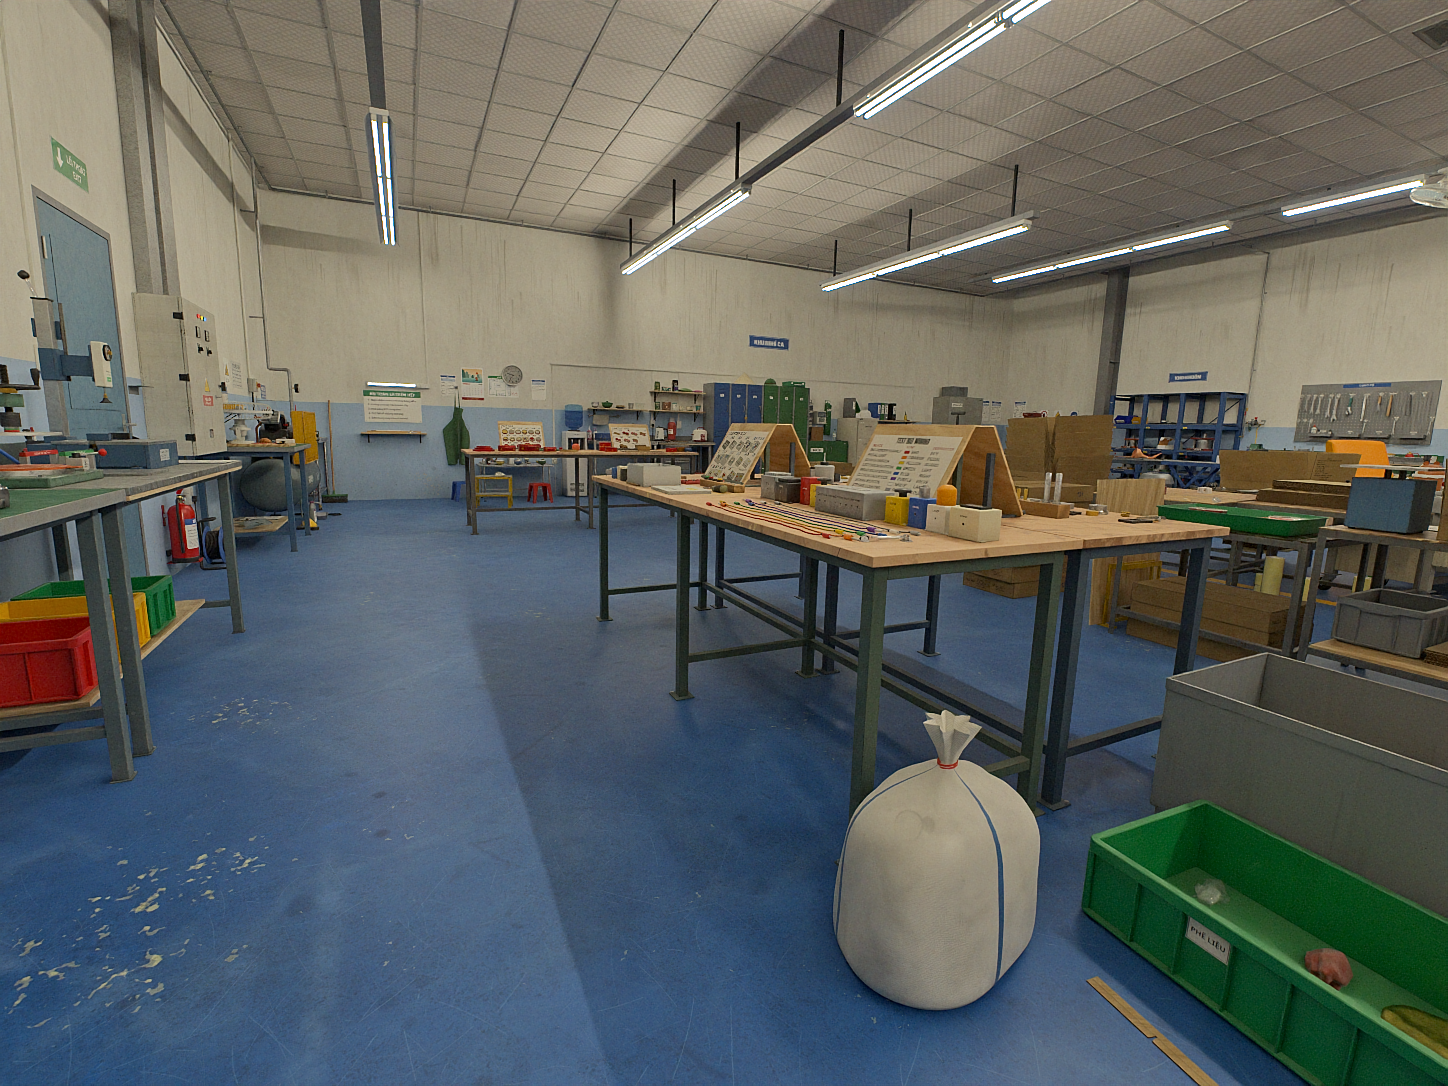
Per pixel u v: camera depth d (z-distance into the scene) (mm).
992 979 1223
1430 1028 1153
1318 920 1374
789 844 1694
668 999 1221
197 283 5260
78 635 2000
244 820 1730
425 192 8058
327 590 4107
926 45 3819
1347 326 8733
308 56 5054
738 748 2200
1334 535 2673
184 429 4150
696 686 2722
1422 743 1611
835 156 6760
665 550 5722
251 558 4991
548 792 1908
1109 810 1876
